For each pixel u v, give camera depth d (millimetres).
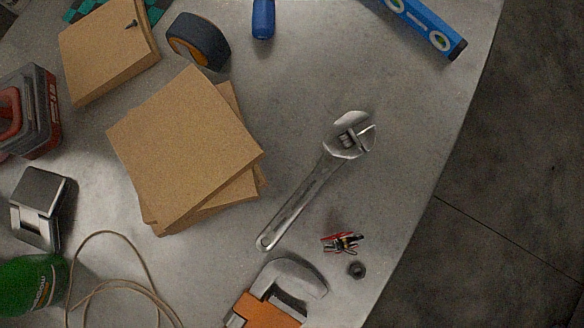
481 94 1412
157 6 465
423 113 442
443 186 1349
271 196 425
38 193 389
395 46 457
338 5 466
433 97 446
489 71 1431
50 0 474
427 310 1273
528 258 1302
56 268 374
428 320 1266
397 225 420
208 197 370
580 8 1509
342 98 444
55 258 387
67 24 465
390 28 461
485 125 1390
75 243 412
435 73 451
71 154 431
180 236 416
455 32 419
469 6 471
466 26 465
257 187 390
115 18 430
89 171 428
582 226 1322
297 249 415
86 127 437
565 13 1501
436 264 1301
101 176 427
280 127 438
